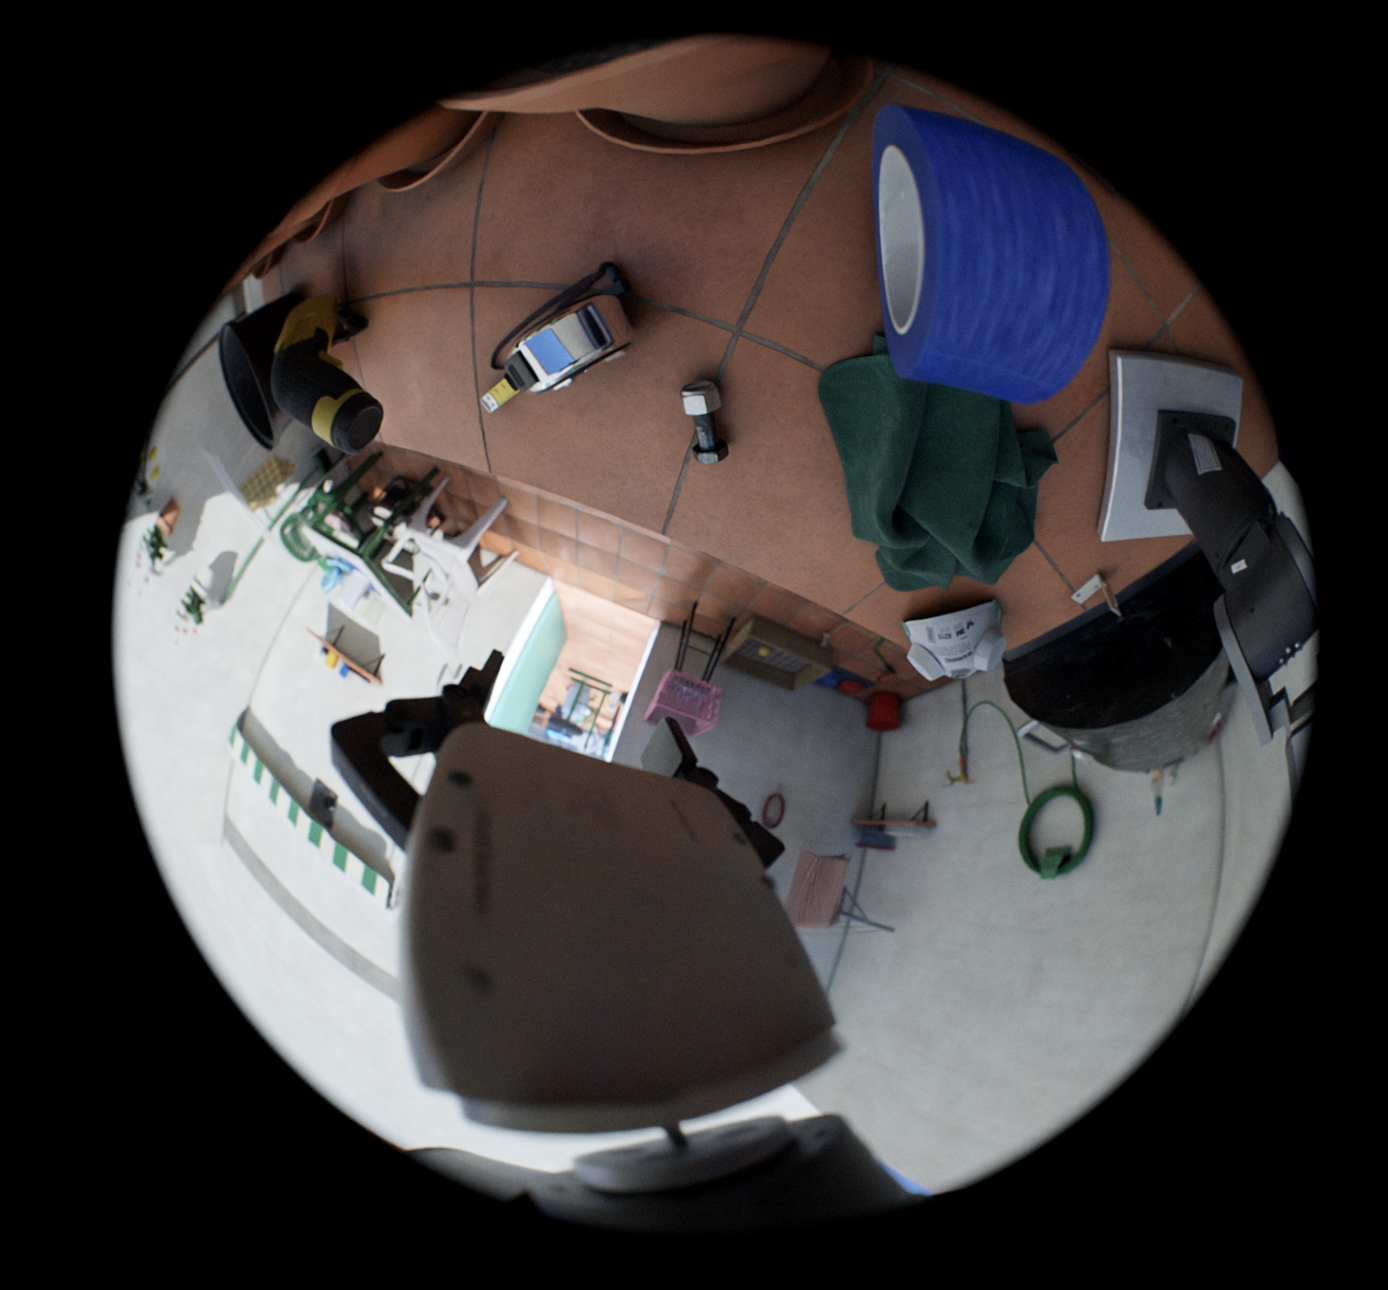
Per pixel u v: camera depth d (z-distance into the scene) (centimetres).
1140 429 6.7
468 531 141.8
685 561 168.3
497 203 5.8
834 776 221.5
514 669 200.8
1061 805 91.8
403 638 161.1
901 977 113.9
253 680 88.7
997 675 161.3
